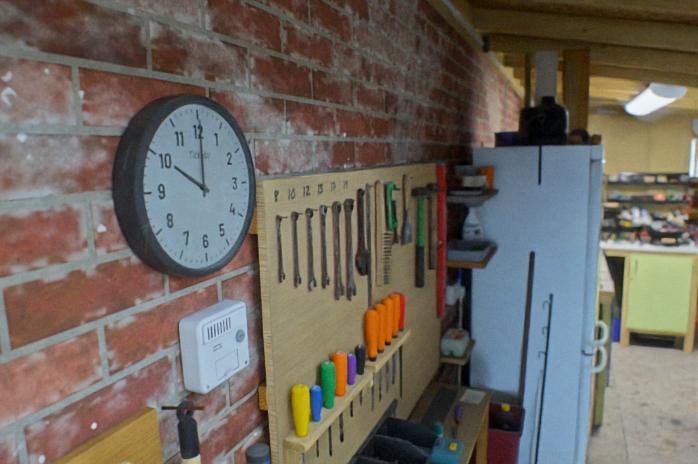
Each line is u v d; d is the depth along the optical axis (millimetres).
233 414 831
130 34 607
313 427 942
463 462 1511
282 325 891
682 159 4687
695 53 2543
